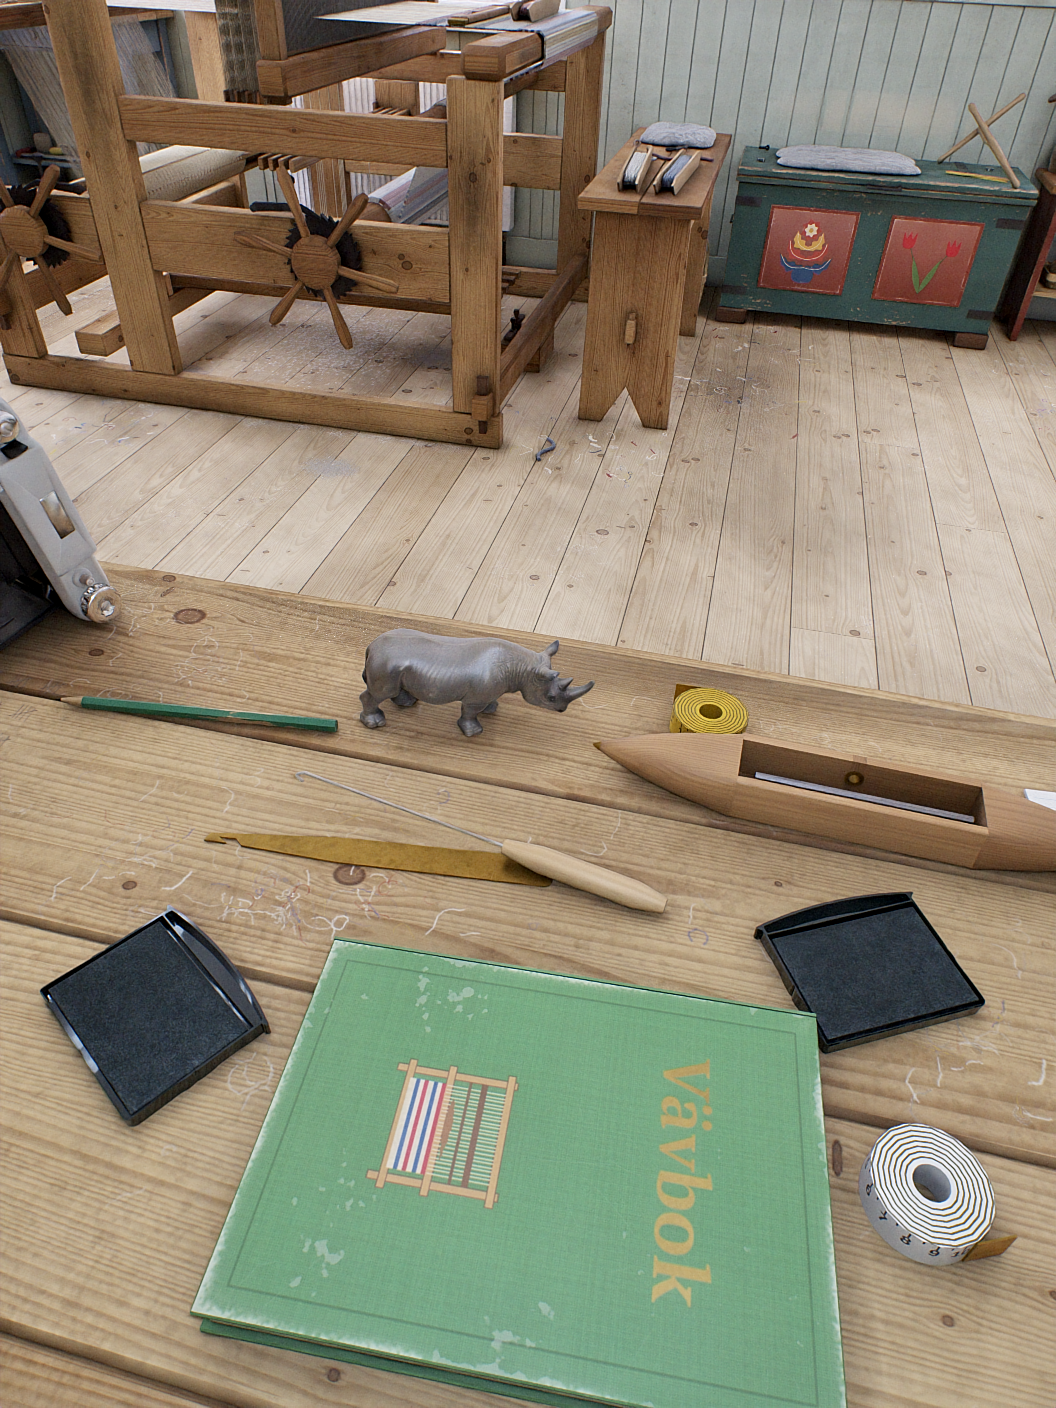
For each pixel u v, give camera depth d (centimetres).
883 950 43.1
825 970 42.2
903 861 48.4
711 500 234.0
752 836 49.2
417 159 211.7
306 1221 32.3
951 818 48.4
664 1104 35.9
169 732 53.9
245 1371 30.5
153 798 49.9
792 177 305.7
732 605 198.1
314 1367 30.6
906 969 42.4
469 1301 30.6
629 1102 35.9
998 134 321.7
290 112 211.7
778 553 215.2
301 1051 37.1
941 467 252.7
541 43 220.6
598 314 249.7
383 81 317.8
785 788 48.0
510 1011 38.7
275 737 53.9
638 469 246.0
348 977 39.7
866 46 315.2
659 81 334.9
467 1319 30.2
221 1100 37.4
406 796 50.6
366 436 256.1
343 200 290.9
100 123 223.0
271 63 212.2
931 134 326.1
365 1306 30.4
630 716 56.3
